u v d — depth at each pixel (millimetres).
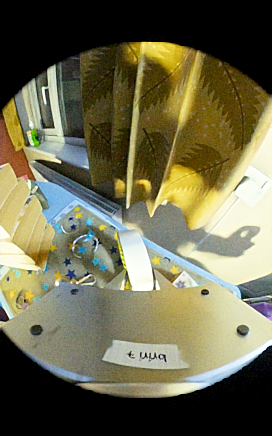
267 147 141
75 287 71
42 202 274
